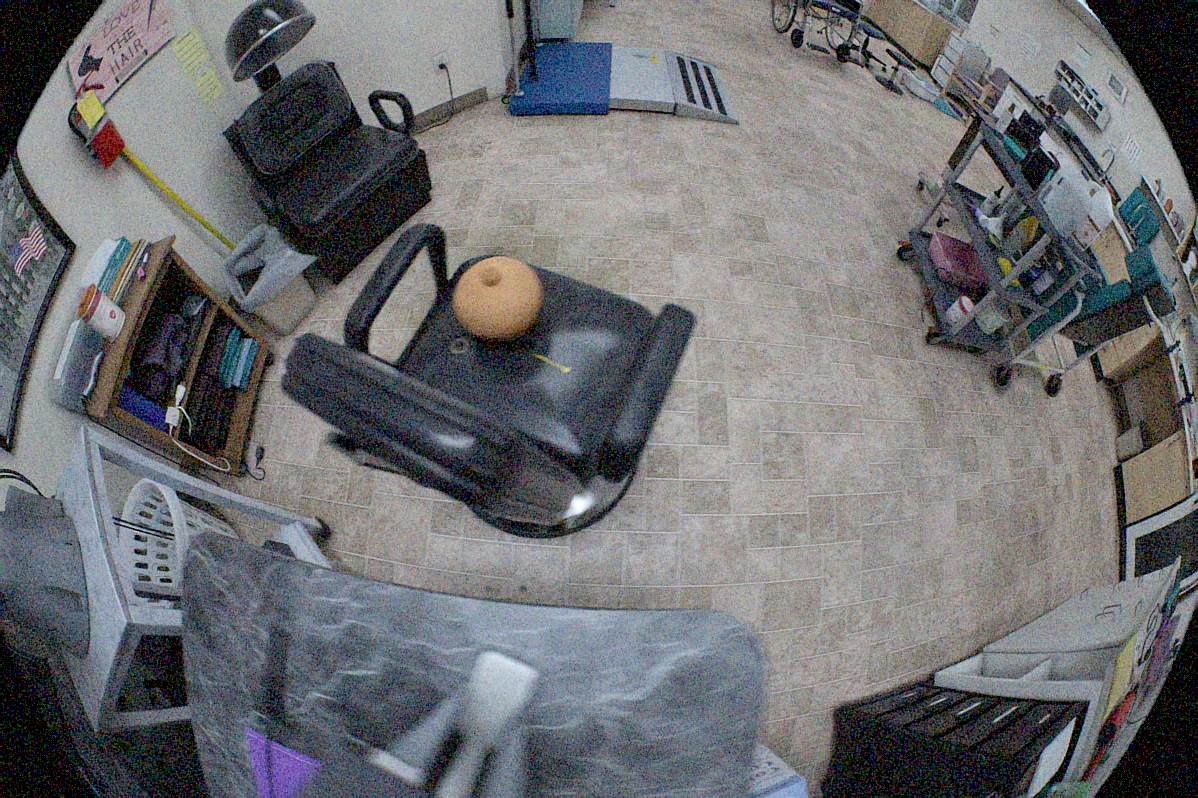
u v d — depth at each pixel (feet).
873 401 4.473
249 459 4.164
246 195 4.493
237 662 0.817
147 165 2.335
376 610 0.924
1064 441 4.240
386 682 0.856
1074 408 4.468
